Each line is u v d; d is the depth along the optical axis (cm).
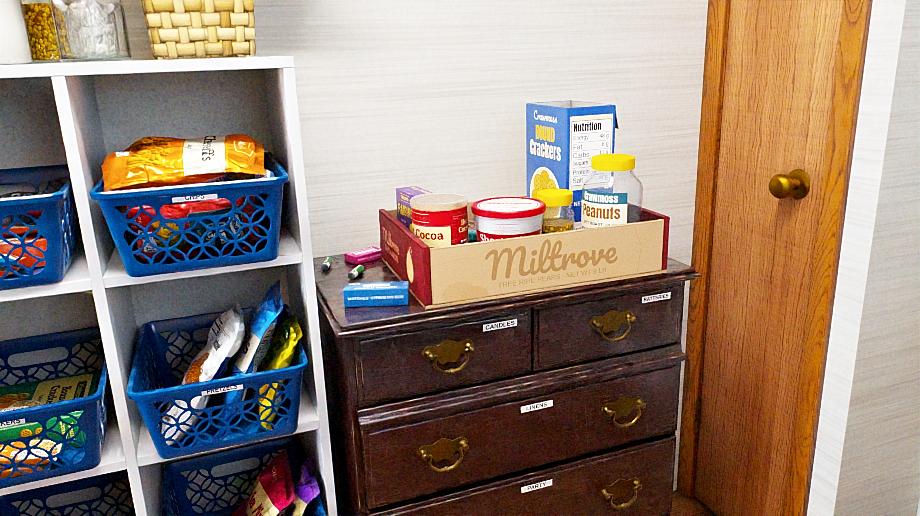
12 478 103.1
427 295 111.0
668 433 138.1
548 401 123.2
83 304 129.3
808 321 146.5
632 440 133.3
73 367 131.5
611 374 126.4
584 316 122.9
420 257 110.3
